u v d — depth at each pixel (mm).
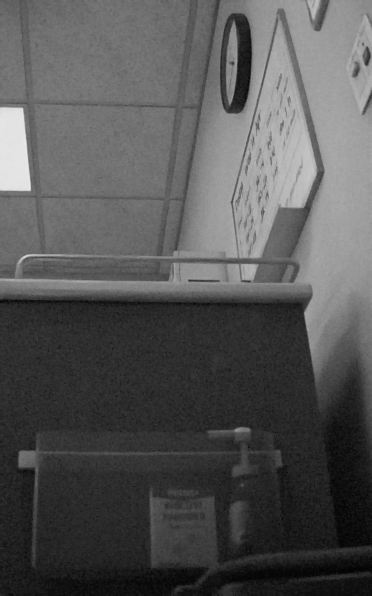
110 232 3586
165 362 1038
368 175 1064
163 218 3510
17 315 1070
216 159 2506
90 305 1088
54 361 1029
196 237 2989
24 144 3051
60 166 3169
